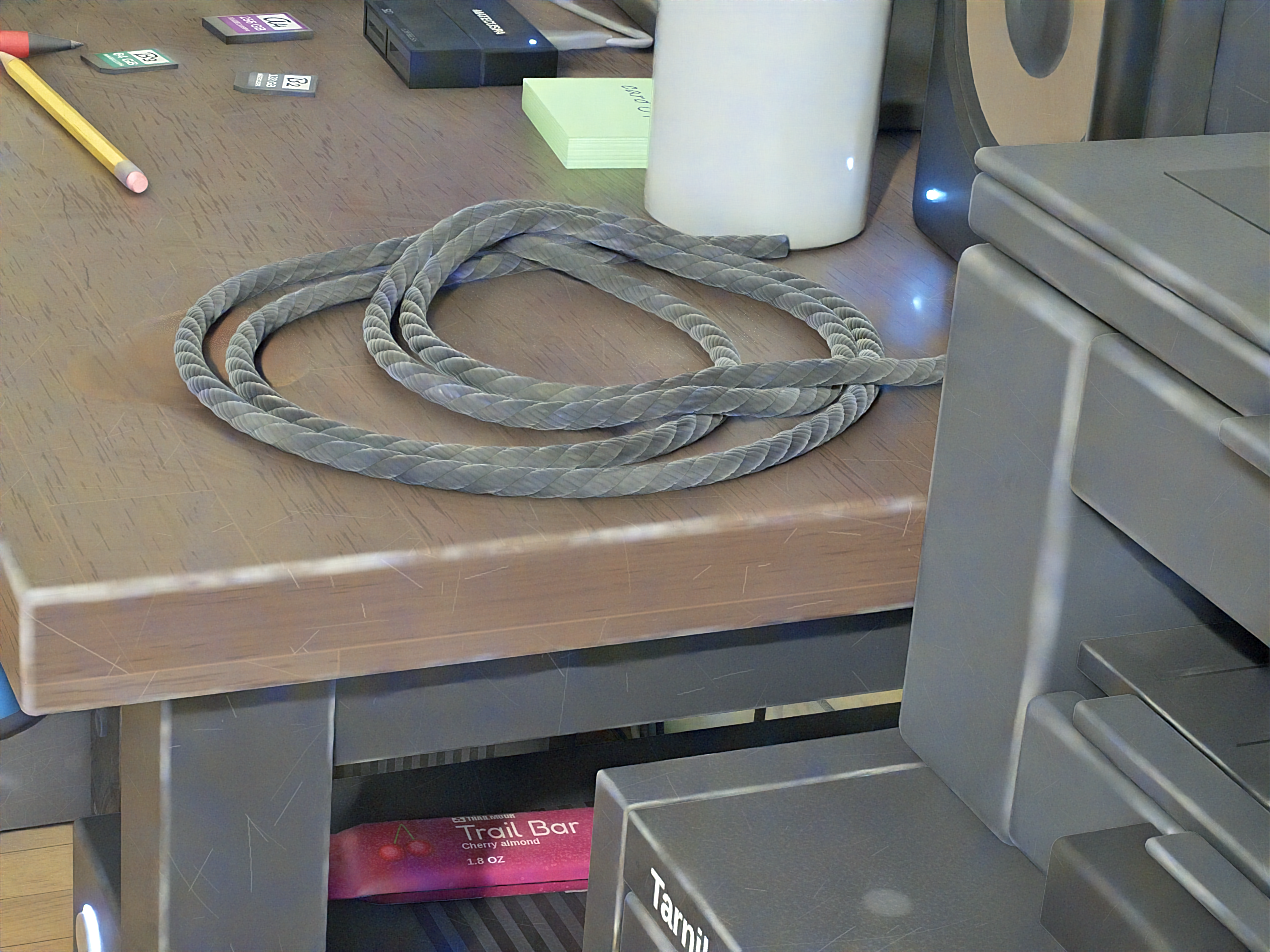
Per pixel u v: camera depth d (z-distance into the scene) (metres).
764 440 0.805
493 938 1.064
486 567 0.750
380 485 0.777
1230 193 0.693
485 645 0.760
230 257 0.934
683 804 0.751
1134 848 0.646
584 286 0.934
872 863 0.731
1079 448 0.678
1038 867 0.708
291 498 0.765
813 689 0.861
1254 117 0.840
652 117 0.991
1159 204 0.682
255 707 0.781
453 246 0.909
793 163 0.965
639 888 0.743
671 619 0.780
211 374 0.818
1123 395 0.658
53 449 0.783
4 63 1.102
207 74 1.124
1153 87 0.834
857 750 0.785
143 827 0.807
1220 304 0.623
